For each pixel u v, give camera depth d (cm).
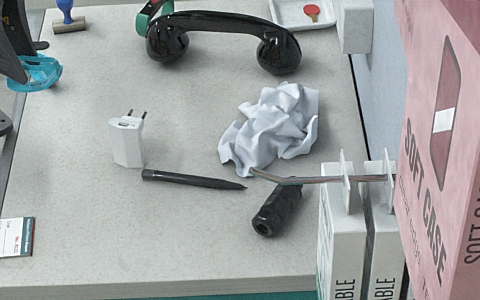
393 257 59.7
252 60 131.0
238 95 125.5
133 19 139.6
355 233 58.0
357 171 114.0
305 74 128.3
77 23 137.0
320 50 132.2
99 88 127.7
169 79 128.6
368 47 111.4
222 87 126.8
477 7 26.8
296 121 117.9
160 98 125.6
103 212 110.4
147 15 131.0
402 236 40.9
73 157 117.6
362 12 107.9
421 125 35.7
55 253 105.9
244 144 112.9
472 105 28.1
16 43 106.4
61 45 135.5
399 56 92.5
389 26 97.6
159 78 128.8
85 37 136.7
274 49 124.9
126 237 107.3
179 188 112.9
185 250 105.6
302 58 131.0
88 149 118.6
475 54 27.4
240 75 128.6
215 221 108.7
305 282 103.3
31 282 102.8
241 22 124.3
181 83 127.8
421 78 35.2
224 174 114.4
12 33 105.6
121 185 113.6
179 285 103.0
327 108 122.8
